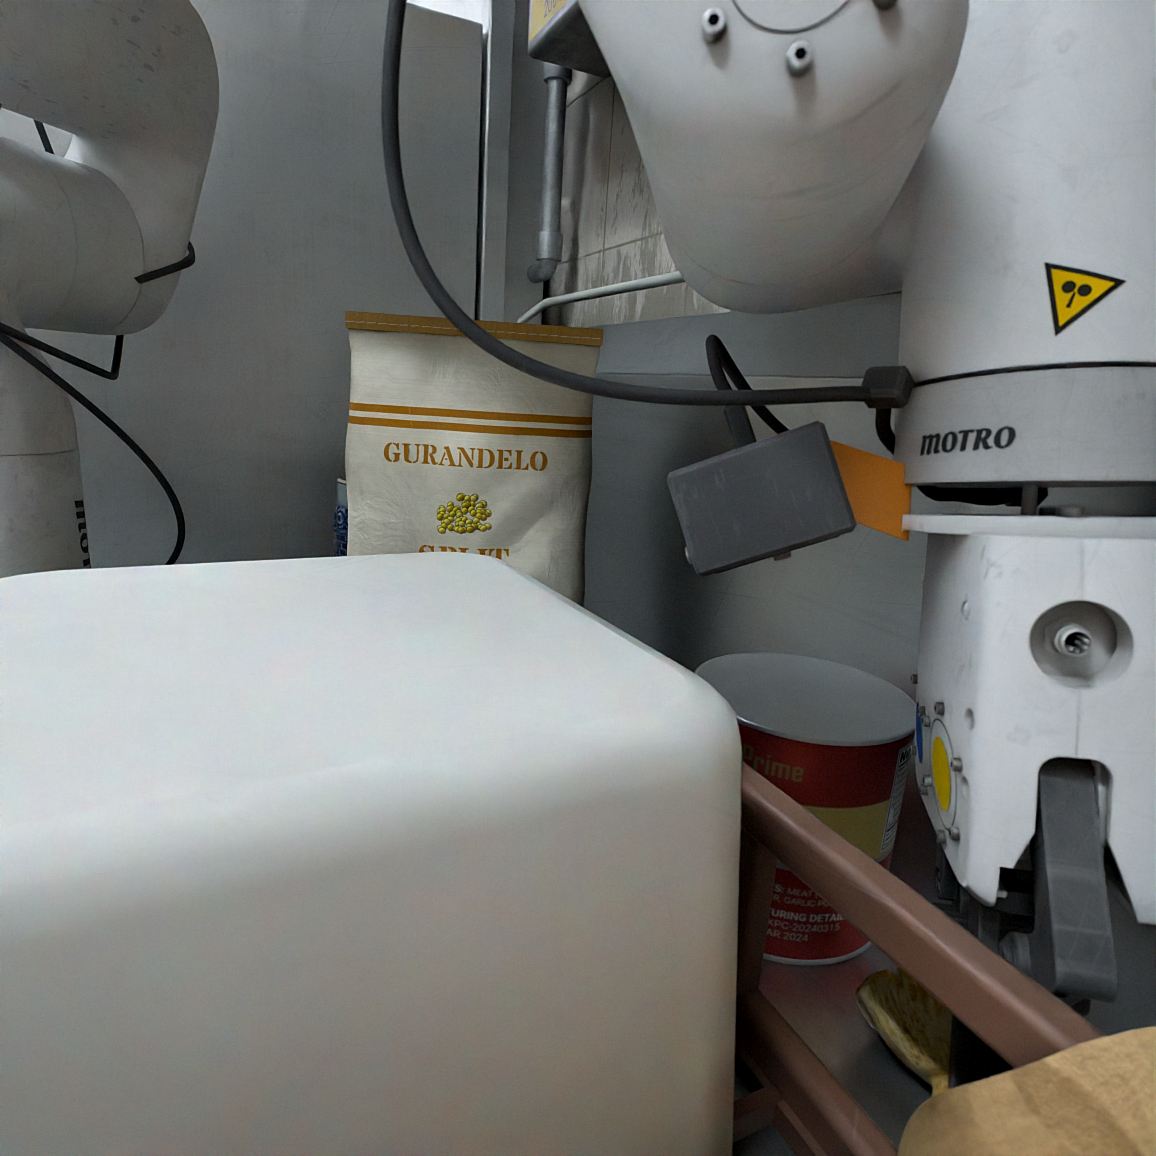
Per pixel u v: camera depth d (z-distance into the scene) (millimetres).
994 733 180
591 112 708
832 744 272
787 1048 227
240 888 114
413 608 221
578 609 232
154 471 425
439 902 131
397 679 168
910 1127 175
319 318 682
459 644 193
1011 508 292
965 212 190
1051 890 171
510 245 776
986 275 187
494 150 708
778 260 199
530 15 619
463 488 470
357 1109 130
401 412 470
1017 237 181
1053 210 177
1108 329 175
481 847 133
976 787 184
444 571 266
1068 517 186
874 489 216
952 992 169
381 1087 132
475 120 697
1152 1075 132
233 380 664
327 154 652
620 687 172
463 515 475
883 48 140
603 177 693
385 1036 130
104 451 635
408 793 128
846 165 154
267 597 222
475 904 135
